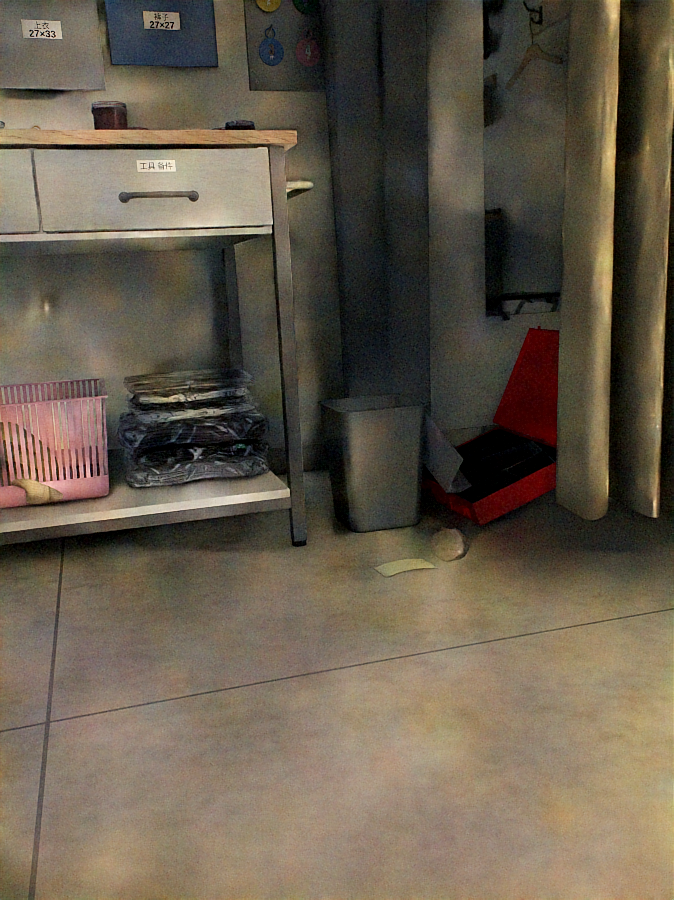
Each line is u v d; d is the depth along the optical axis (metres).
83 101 2.149
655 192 1.372
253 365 2.392
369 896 0.775
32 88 2.074
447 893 0.774
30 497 1.708
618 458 1.555
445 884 0.786
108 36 2.101
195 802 0.928
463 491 1.946
